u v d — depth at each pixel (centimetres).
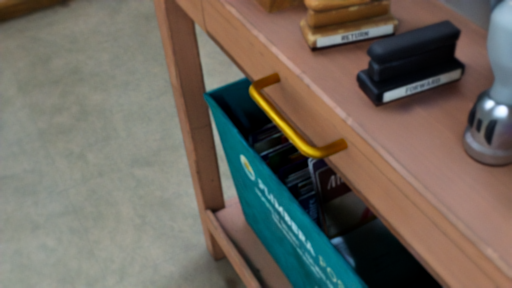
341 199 87.0
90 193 140.2
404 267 96.5
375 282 94.8
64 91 168.9
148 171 144.0
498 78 36.5
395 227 49.2
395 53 42.9
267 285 101.3
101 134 154.8
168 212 134.4
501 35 34.0
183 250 126.6
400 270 96.3
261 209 95.0
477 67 47.7
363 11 50.0
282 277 102.2
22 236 132.4
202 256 125.2
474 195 38.4
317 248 76.2
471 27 51.7
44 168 147.3
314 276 84.3
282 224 87.0
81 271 124.6
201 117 98.7
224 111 95.8
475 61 48.3
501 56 34.7
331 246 70.5
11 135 157.0
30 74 175.9
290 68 49.8
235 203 114.8
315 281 85.1
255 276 102.8
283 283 101.4
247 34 55.3
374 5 49.8
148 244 128.4
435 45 43.6
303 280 91.6
